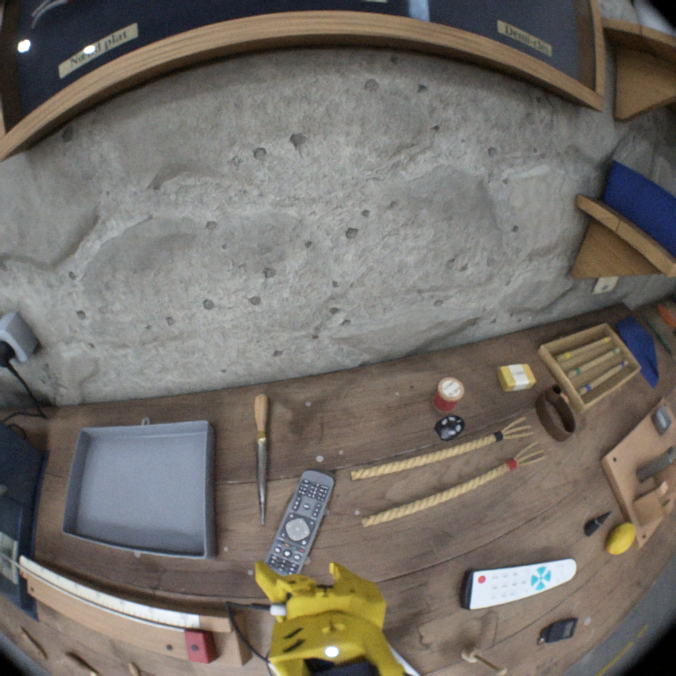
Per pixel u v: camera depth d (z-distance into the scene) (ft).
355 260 1.210
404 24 0.454
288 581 0.454
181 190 0.858
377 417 1.466
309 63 0.635
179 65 0.513
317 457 1.325
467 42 0.482
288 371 1.657
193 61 0.519
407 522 1.047
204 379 1.585
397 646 0.606
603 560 0.578
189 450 1.346
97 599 0.533
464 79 0.690
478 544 0.905
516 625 0.533
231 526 1.067
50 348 1.176
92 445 1.319
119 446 1.335
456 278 1.377
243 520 1.092
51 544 0.766
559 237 1.274
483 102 0.755
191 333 1.326
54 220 0.752
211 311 1.259
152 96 0.593
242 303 1.262
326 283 1.270
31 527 0.781
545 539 0.819
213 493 1.162
